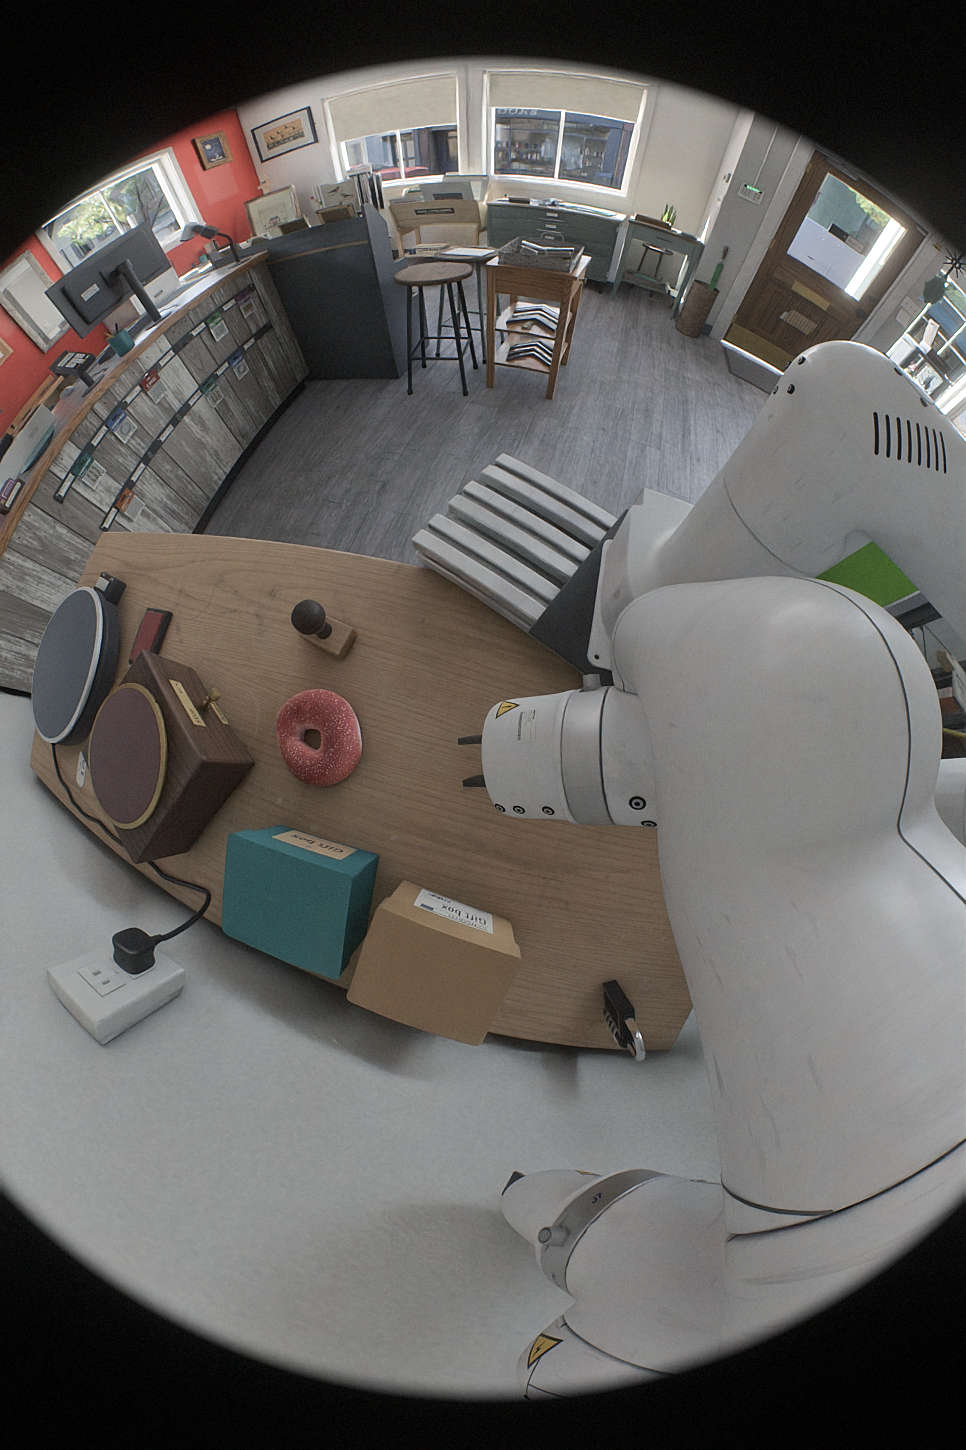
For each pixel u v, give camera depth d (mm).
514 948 260
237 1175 81
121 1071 101
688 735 72
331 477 1330
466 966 245
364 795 342
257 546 372
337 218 442
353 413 1380
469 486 335
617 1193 67
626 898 333
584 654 310
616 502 1317
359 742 332
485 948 247
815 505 98
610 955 326
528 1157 167
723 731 63
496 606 348
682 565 202
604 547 317
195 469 1045
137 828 246
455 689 354
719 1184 51
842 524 97
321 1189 98
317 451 1351
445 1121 196
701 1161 145
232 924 245
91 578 374
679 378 1450
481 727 350
